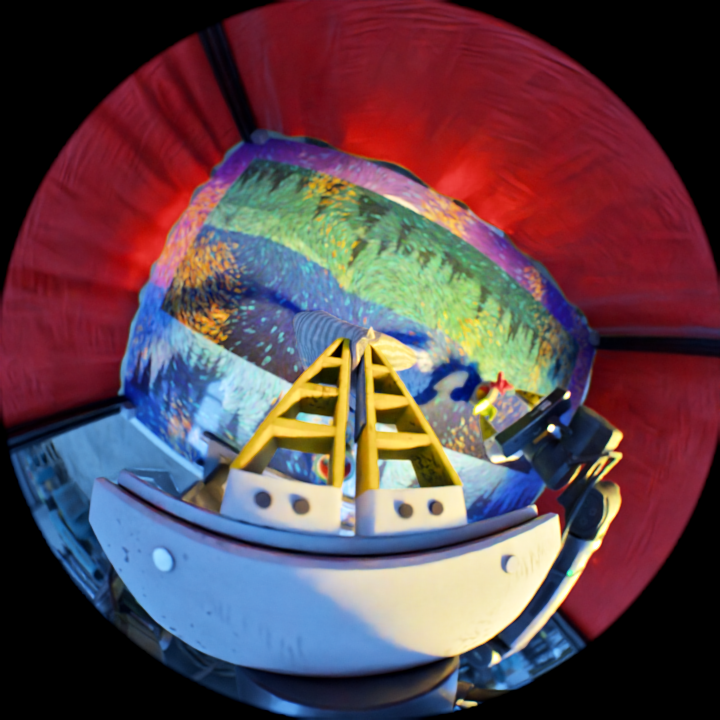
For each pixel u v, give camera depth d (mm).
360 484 56
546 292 483
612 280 287
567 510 127
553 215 292
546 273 911
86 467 982
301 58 122
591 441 141
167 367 397
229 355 413
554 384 502
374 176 418
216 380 413
